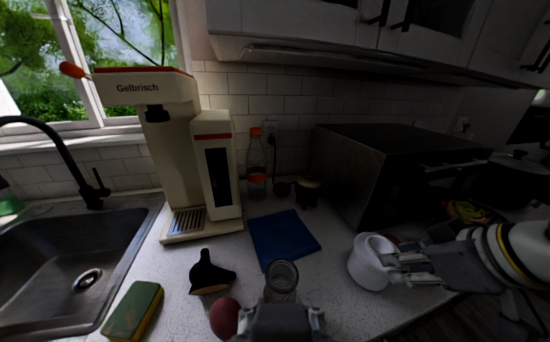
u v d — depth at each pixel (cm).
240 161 71.8
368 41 31.4
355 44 31.2
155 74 25.9
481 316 90.6
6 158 47.8
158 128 39.6
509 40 40.3
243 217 53.3
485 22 35.1
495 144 123.2
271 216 51.8
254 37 28.4
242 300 31.6
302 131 72.4
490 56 40.5
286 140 72.5
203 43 49.8
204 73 53.2
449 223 18.6
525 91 101.7
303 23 27.5
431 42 34.6
